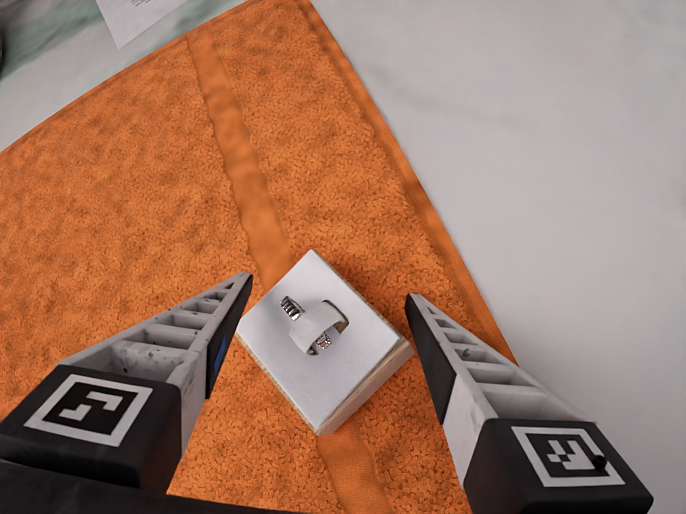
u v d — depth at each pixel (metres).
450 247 0.176
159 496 0.051
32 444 0.058
